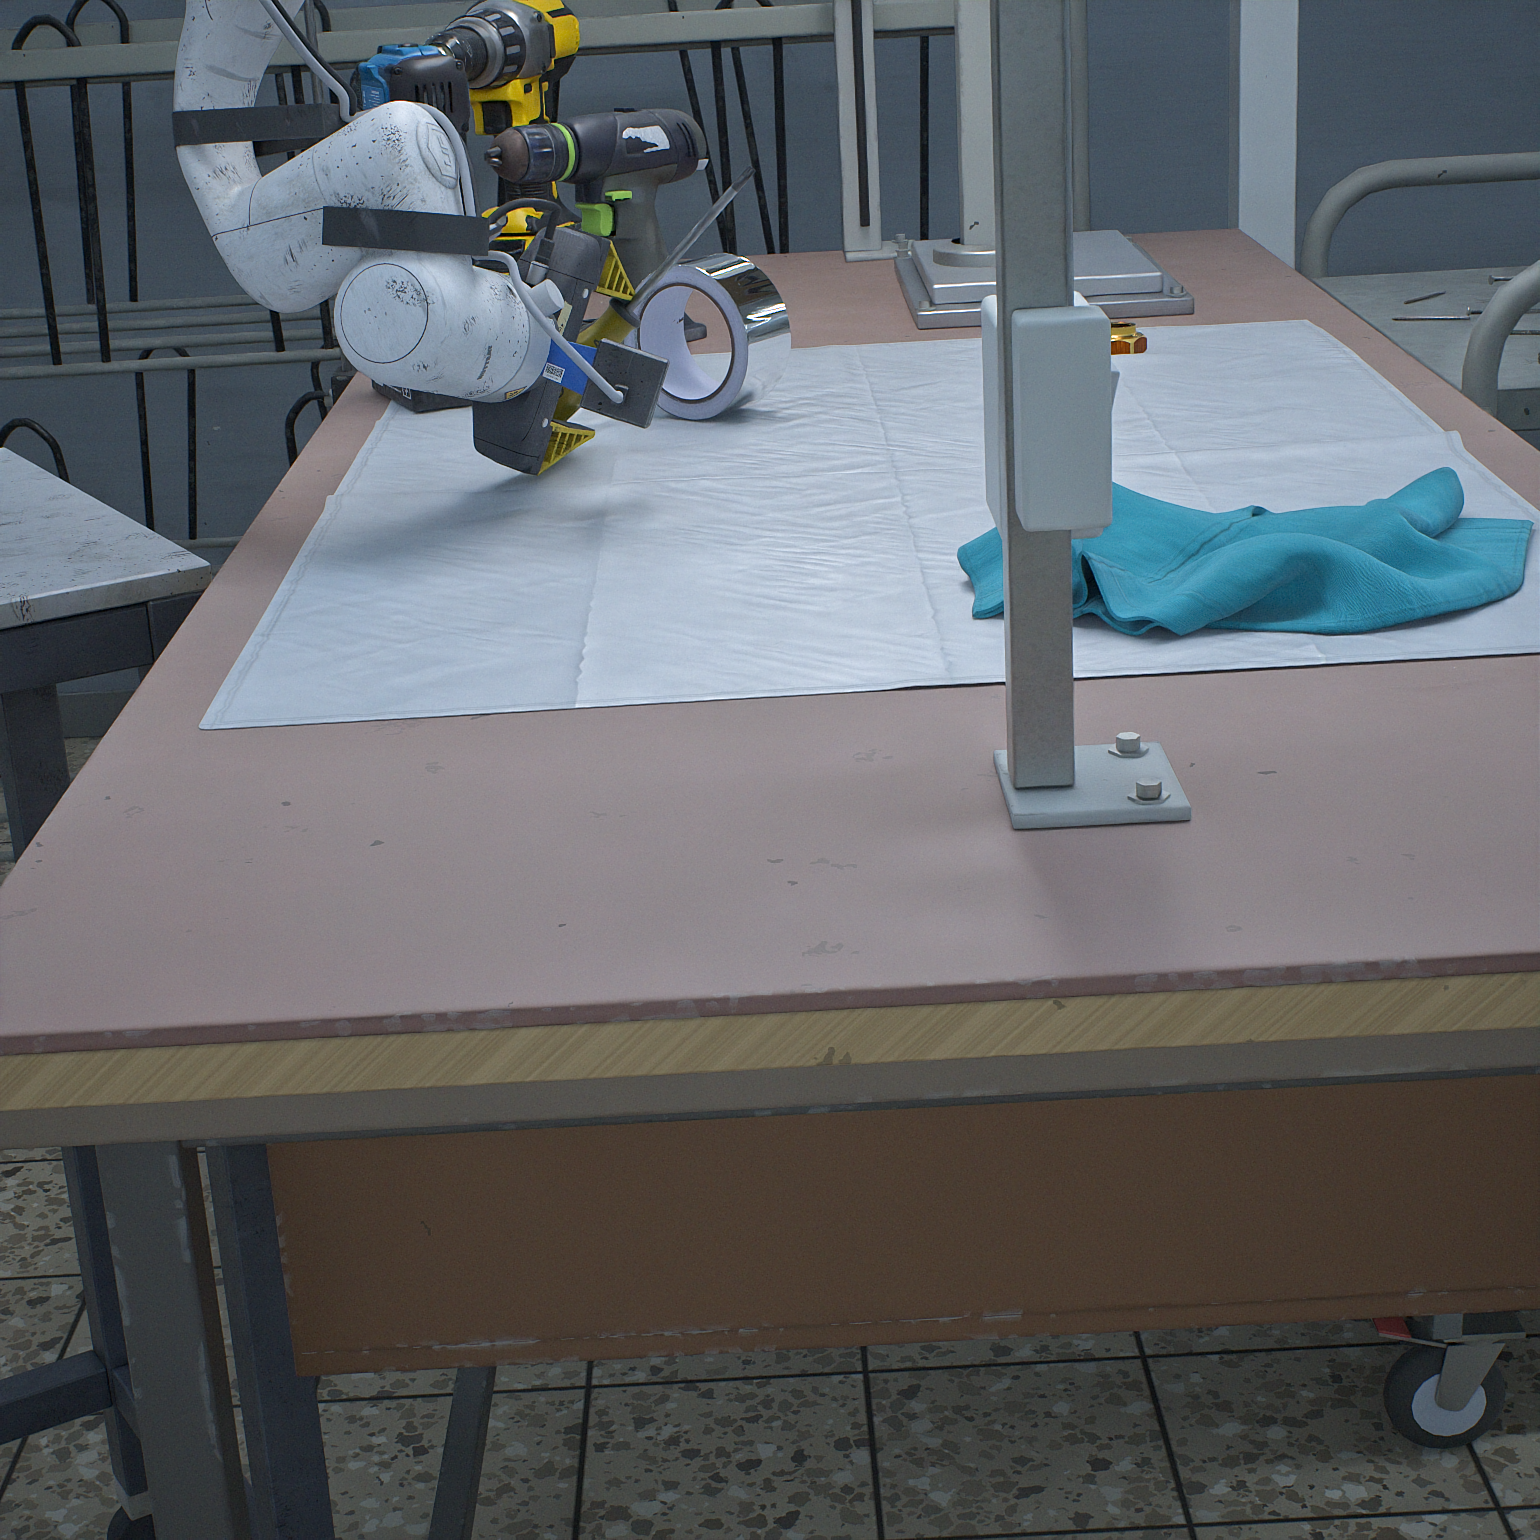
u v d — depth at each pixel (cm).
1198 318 205.2
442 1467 184.7
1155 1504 214.1
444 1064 90.0
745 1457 223.5
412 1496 220.7
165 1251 101.1
